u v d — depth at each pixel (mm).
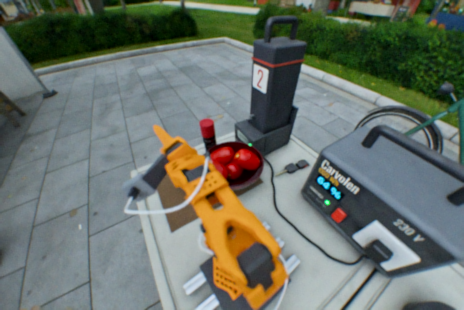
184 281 332
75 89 2729
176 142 301
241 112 2162
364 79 2807
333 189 356
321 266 353
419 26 2399
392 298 308
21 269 890
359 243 338
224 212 195
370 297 311
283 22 361
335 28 3036
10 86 2272
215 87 2706
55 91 2636
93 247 1009
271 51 363
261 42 382
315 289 324
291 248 380
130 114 2127
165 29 4692
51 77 3211
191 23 4933
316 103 2357
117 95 2525
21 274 871
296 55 395
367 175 294
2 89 2229
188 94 2525
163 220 424
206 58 3878
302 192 458
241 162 432
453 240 211
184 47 4602
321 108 2259
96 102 2374
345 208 347
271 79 404
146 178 239
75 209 1185
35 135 1823
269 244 170
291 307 304
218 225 184
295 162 571
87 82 2939
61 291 834
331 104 2341
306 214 439
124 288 867
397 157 327
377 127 314
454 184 279
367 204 298
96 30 3884
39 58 3591
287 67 405
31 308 764
